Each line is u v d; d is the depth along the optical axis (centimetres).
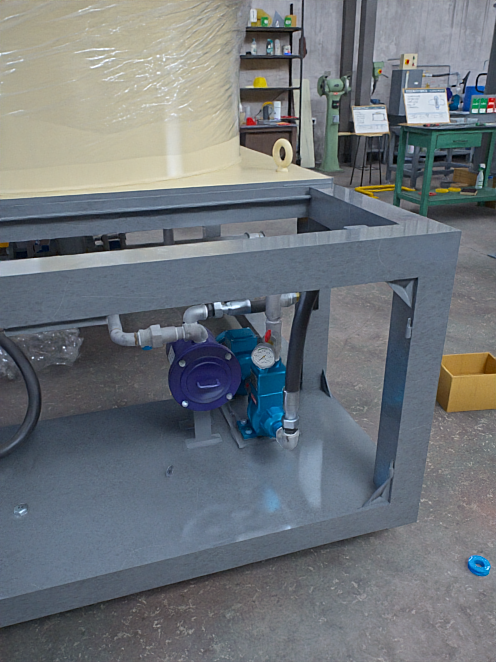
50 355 255.4
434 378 123.5
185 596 134.4
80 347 262.7
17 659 120.2
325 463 151.0
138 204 145.7
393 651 120.8
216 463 151.6
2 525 131.3
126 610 131.0
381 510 136.2
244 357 173.6
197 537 127.0
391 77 804.4
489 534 151.5
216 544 125.0
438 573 139.7
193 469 149.4
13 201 138.8
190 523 131.1
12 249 210.1
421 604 131.5
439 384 211.9
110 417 173.3
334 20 770.9
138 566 119.8
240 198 153.4
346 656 119.9
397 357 123.2
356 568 141.5
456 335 269.7
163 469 149.6
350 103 815.5
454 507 161.2
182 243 232.2
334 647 121.8
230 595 134.5
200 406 144.9
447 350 254.9
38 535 128.2
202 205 148.8
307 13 756.7
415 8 797.6
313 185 159.3
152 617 129.2
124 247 219.9
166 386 227.8
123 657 120.3
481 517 157.4
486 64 865.5
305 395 183.9
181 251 98.4
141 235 455.9
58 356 254.3
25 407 214.3
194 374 139.2
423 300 113.7
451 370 220.1
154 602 133.0
